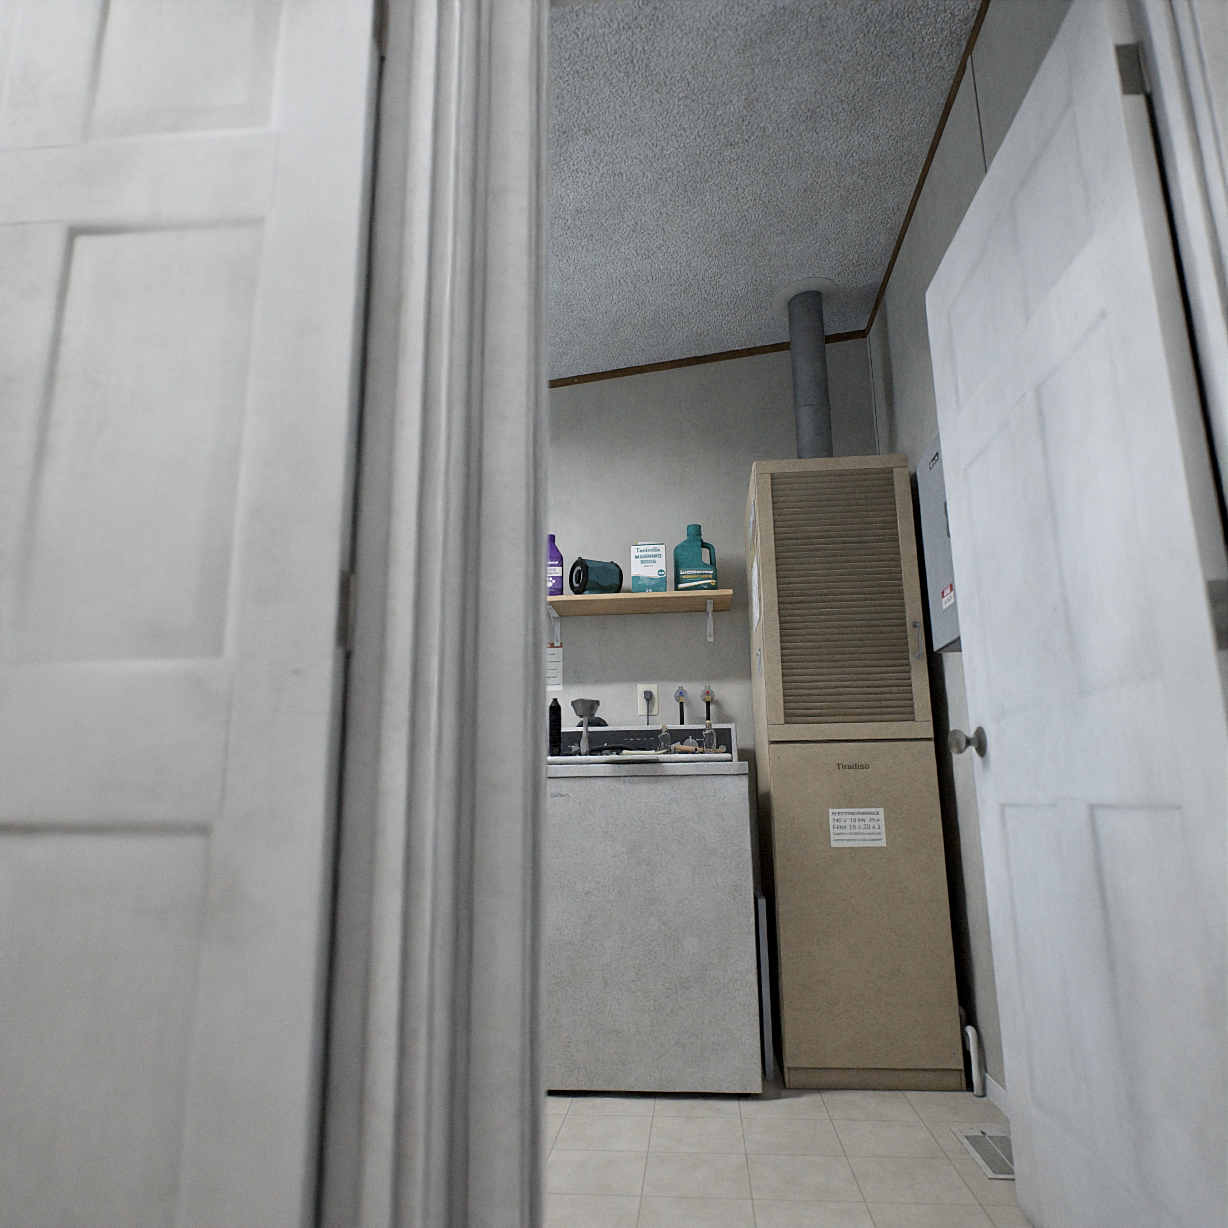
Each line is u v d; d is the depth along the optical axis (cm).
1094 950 133.0
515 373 106.5
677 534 340.6
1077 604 136.2
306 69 107.1
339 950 87.8
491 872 93.5
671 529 341.3
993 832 173.2
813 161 252.7
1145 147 117.3
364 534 97.5
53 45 110.5
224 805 87.7
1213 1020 105.1
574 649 334.6
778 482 276.5
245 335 100.3
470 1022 90.4
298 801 87.3
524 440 104.7
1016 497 159.6
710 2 197.8
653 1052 234.5
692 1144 201.6
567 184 249.2
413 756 91.4
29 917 86.7
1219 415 106.1
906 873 247.0
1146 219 115.0
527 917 93.3
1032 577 152.1
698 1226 162.6
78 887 87.0
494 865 93.6
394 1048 84.2
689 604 319.6
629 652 332.3
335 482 94.7
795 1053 239.6
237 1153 80.4
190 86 108.0
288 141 104.9
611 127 230.7
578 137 232.7
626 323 325.5
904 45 216.2
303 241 101.6
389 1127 82.7
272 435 96.4
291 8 109.3
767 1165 189.4
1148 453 114.8
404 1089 84.3
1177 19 111.7
